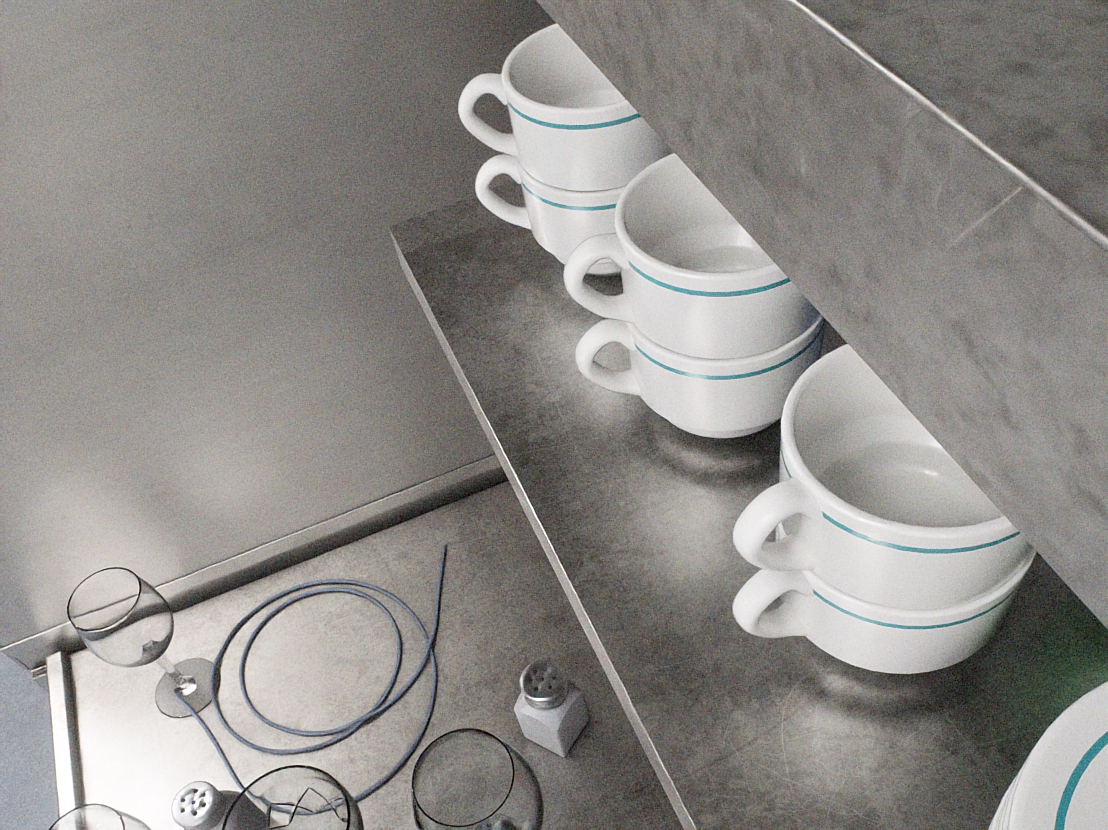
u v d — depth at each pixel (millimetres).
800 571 332
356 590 1034
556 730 848
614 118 438
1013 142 70
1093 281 66
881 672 370
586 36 139
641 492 437
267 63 696
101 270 762
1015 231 71
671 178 411
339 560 1065
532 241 553
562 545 427
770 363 393
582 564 419
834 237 96
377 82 734
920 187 80
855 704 364
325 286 845
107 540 964
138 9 642
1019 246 71
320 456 985
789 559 319
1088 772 280
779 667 378
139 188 727
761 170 105
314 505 1032
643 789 865
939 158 76
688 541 418
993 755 346
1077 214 65
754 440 445
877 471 363
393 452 1018
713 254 437
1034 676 361
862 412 353
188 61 676
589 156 453
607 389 437
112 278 770
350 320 879
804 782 350
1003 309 76
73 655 1043
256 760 938
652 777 870
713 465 440
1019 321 75
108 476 908
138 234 752
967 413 86
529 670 842
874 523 285
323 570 1060
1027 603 378
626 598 406
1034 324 73
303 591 1048
